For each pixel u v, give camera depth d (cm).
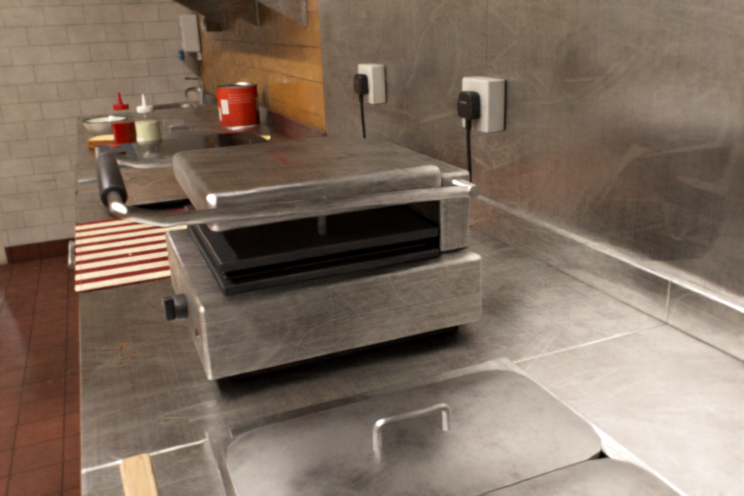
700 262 81.2
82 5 375.2
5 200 387.6
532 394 69.3
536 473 57.9
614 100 90.2
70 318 318.9
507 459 59.3
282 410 70.1
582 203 99.5
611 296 94.5
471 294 83.5
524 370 76.0
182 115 300.6
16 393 254.8
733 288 77.4
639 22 84.1
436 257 82.5
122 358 82.5
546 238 106.5
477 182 126.4
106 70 388.8
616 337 82.8
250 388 74.6
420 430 63.7
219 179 75.7
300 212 70.9
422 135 144.5
